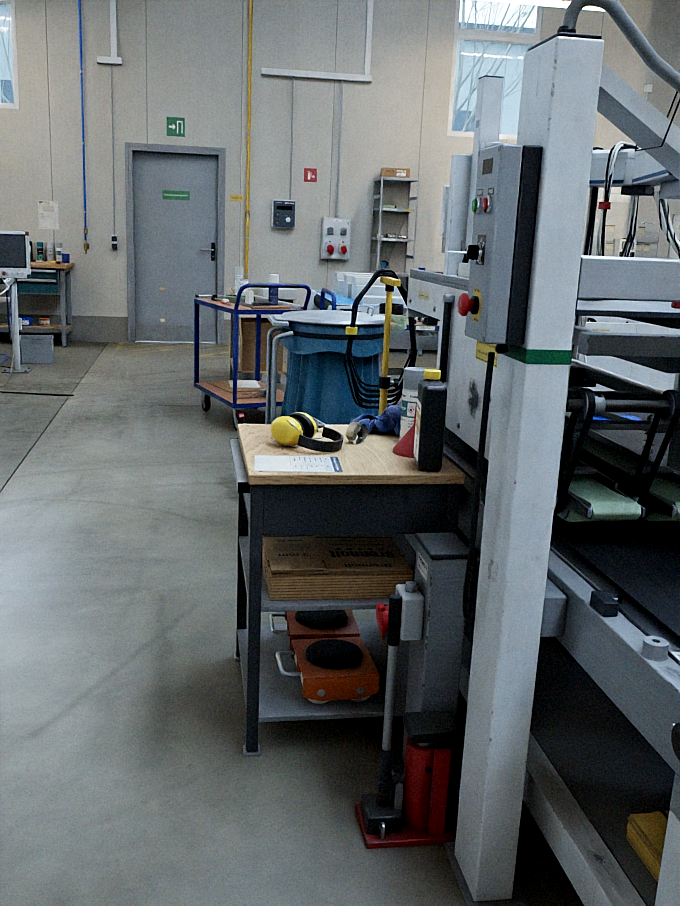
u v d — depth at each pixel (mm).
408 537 2999
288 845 1925
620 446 2233
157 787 2105
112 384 7348
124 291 9855
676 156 1489
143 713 2421
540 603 1616
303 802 2072
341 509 2125
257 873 1837
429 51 9709
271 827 1981
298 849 1914
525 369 1500
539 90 1438
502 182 1426
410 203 10091
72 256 9678
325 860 1884
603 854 1608
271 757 2244
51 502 4201
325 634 2510
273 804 2060
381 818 1938
